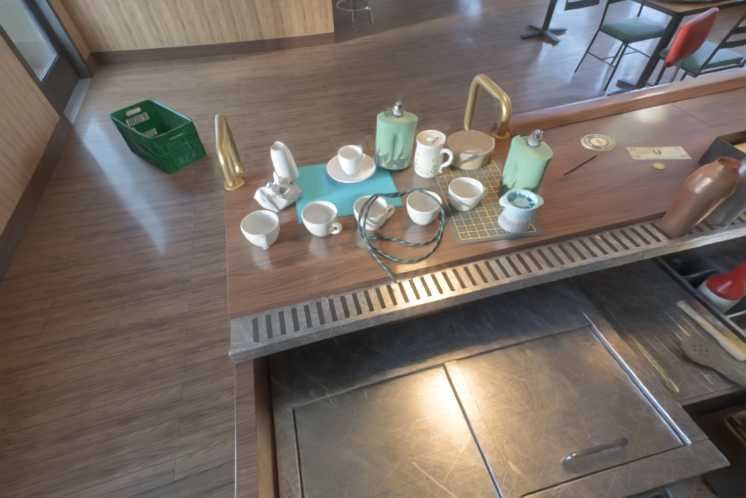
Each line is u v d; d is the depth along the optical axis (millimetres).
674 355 1125
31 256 2455
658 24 3549
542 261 988
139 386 1878
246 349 818
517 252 1010
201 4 4159
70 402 1842
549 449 885
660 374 1089
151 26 4184
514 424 919
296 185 1126
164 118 3246
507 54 4399
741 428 977
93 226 2627
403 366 1000
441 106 3679
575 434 906
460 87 3923
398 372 990
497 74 4084
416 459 872
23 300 2234
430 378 993
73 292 2263
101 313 2162
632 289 1277
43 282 2317
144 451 1690
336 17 5330
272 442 881
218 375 1899
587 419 928
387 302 909
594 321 1086
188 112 3650
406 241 1018
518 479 847
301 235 1040
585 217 1065
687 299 1250
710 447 879
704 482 1065
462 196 1119
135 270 2363
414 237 1027
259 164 3095
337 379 980
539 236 1021
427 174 1178
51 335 2080
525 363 1019
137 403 1825
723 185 909
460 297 912
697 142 1282
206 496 1572
